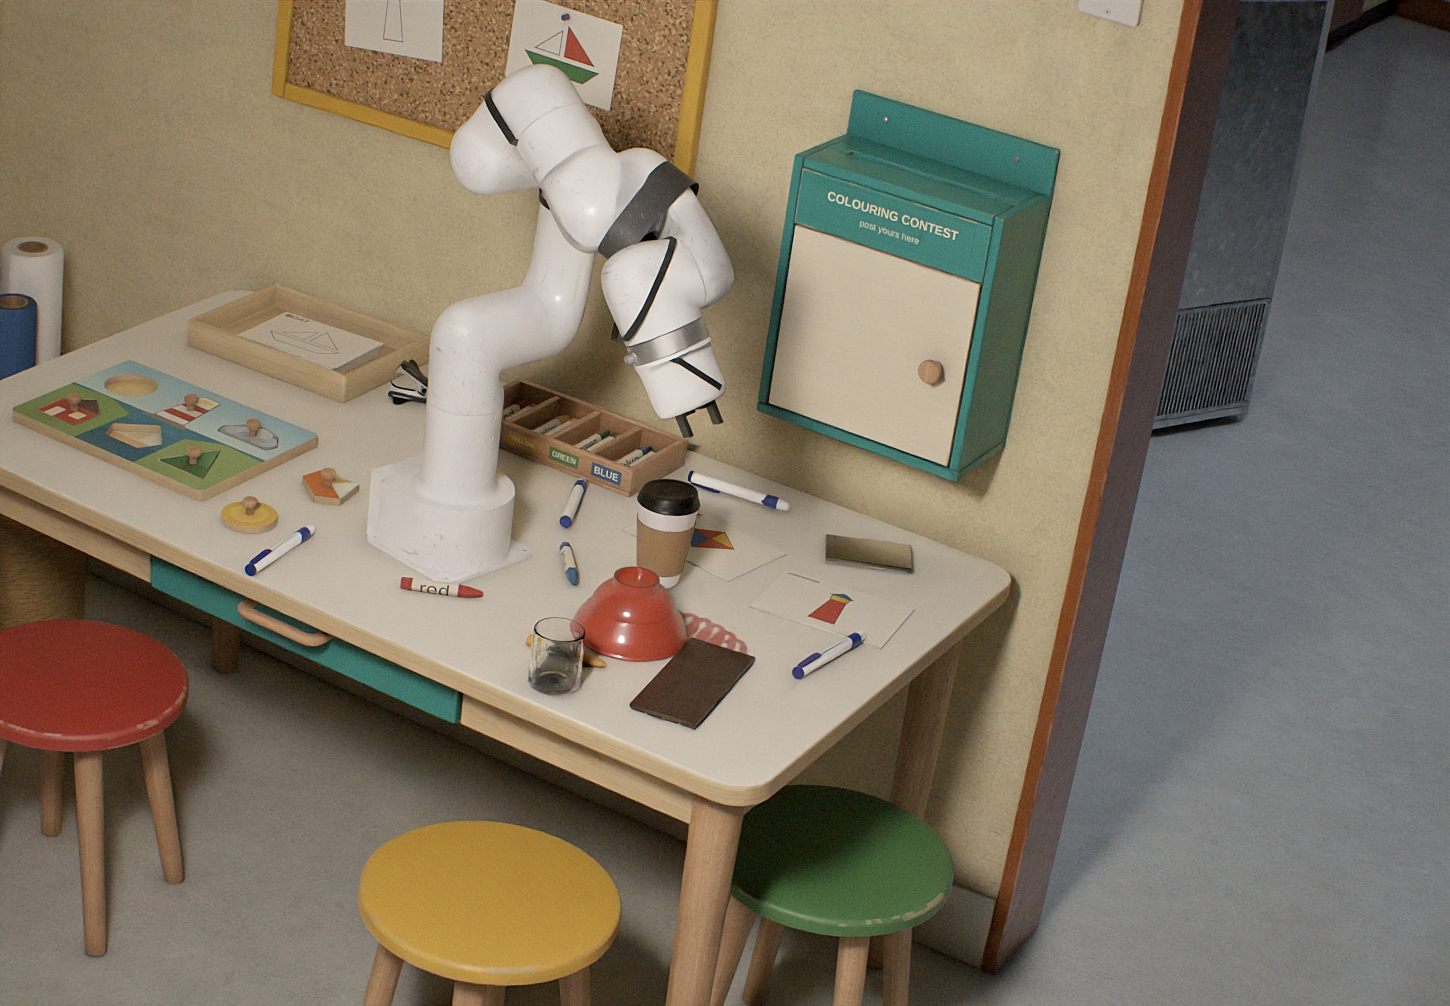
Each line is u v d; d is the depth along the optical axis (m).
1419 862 3.427
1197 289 4.557
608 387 3.086
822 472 2.969
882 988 3.014
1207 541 4.287
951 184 2.695
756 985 2.929
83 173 3.424
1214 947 3.180
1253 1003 3.076
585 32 2.923
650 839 3.241
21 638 2.876
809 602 2.719
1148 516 4.345
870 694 2.561
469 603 2.619
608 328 3.058
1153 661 3.866
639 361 2.400
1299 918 3.264
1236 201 4.516
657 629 2.564
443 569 2.663
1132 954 3.144
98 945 2.839
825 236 2.715
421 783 3.284
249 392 3.015
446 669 2.501
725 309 2.965
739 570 2.764
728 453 3.028
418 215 3.149
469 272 3.137
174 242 3.375
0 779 2.839
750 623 2.663
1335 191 6.308
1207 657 3.901
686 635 2.602
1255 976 3.131
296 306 3.233
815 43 2.793
